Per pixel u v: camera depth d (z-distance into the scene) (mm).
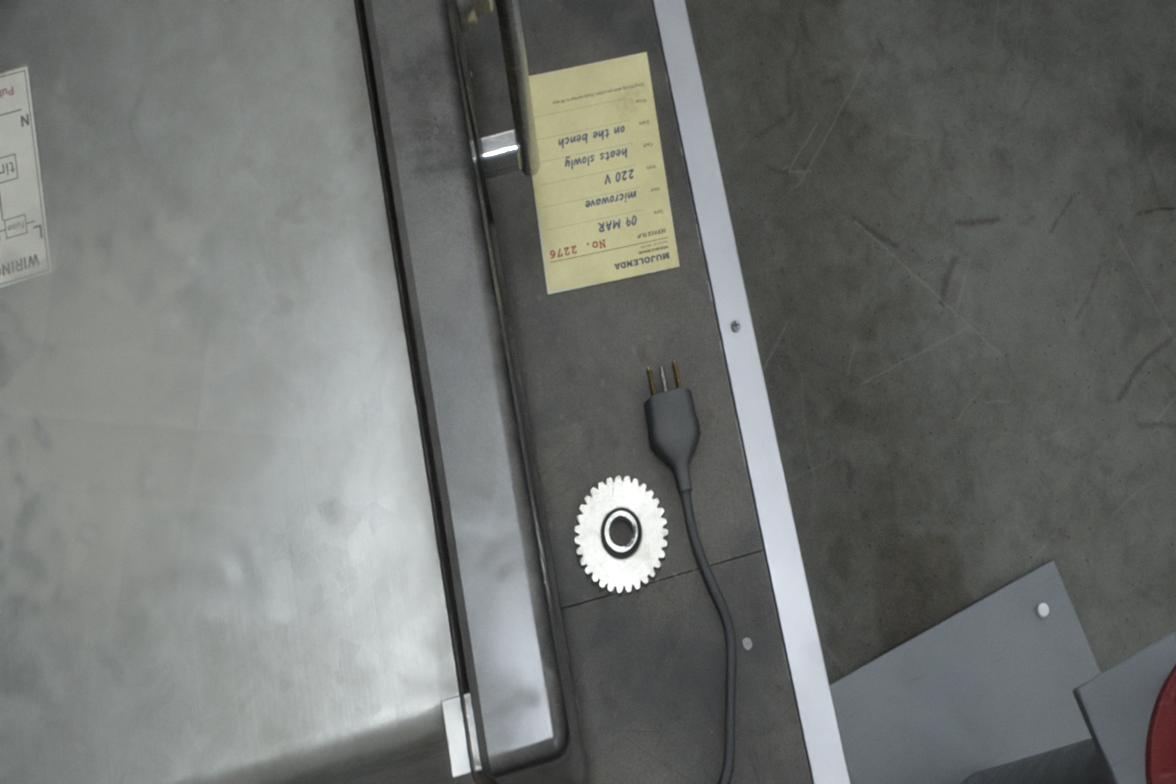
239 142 483
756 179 1765
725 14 1819
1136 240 1736
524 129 669
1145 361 1699
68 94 489
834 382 1700
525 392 746
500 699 422
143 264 472
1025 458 1673
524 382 747
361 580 447
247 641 443
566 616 717
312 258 473
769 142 1776
